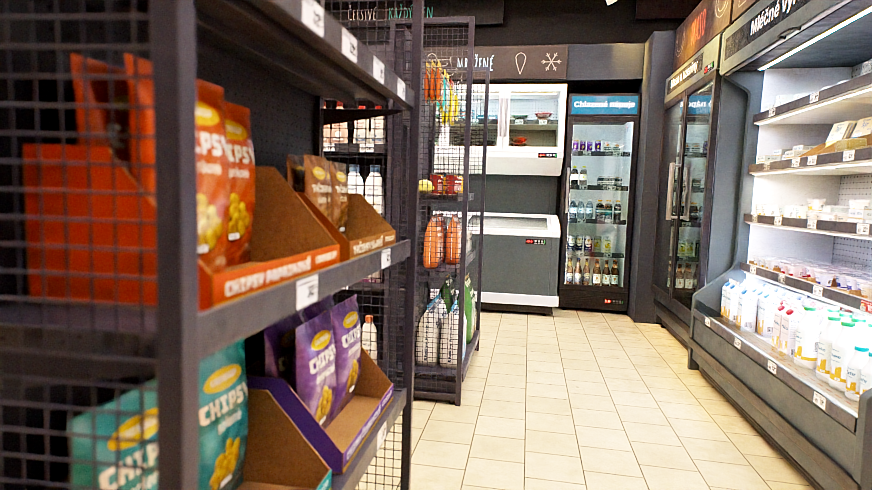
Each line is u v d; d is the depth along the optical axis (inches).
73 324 20.80
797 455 79.24
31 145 23.74
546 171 204.90
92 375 19.92
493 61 193.34
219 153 28.13
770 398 88.09
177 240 18.36
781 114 109.27
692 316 128.12
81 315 22.22
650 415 104.02
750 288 113.10
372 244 45.68
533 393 113.22
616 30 212.51
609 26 212.82
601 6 212.73
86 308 23.47
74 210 23.65
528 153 195.98
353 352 51.39
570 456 86.46
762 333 110.55
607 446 90.41
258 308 24.81
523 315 186.66
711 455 88.83
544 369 129.12
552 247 182.23
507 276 185.61
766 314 109.78
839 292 85.92
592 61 188.86
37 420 25.87
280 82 47.93
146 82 23.81
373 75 40.72
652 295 179.46
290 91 49.95
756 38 104.43
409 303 56.98
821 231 92.57
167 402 18.93
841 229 86.23
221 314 21.84
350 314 51.77
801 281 97.59
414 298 56.95
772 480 81.84
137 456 27.06
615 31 212.60
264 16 29.99
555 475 80.46
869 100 90.28
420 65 54.76
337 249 37.26
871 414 63.43
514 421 98.93
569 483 78.39
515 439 91.70
